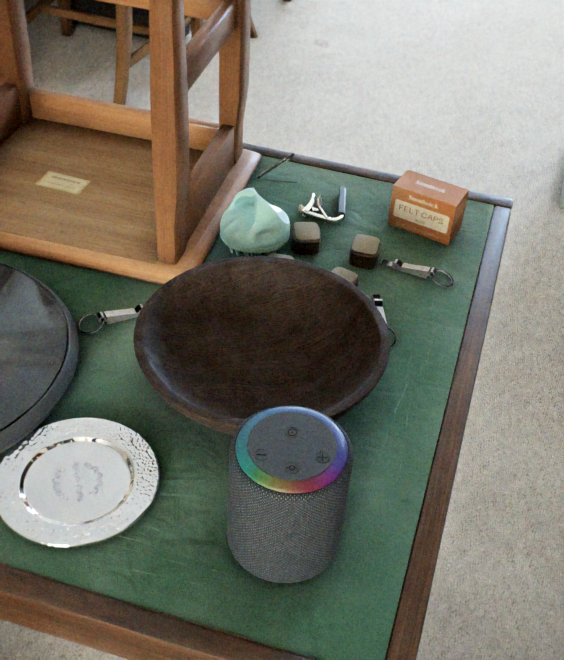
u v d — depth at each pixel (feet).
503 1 11.712
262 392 3.080
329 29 10.729
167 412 3.036
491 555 5.424
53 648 4.806
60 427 2.927
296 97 9.446
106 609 2.483
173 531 2.689
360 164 8.563
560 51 10.710
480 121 9.332
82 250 3.551
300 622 2.498
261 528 2.410
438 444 3.010
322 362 3.171
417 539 2.723
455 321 3.479
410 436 3.030
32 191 3.818
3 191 3.804
